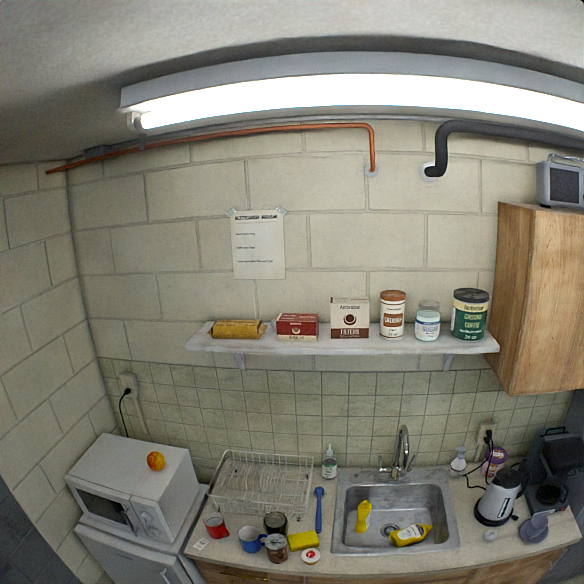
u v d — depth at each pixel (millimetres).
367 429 1487
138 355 1557
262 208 1272
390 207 1200
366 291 1308
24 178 1091
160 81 542
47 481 1143
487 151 1075
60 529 1129
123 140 1171
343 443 1529
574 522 927
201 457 1695
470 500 1244
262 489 1463
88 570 1212
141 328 1509
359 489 1453
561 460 975
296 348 1170
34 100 468
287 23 373
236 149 1218
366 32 401
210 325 1390
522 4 229
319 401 1477
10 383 1039
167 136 1180
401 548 1080
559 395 1298
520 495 1119
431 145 1108
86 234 1416
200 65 515
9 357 1048
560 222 832
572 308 897
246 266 1345
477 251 1192
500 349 1130
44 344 1255
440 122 1076
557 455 1006
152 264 1405
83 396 1480
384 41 431
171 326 1479
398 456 1413
